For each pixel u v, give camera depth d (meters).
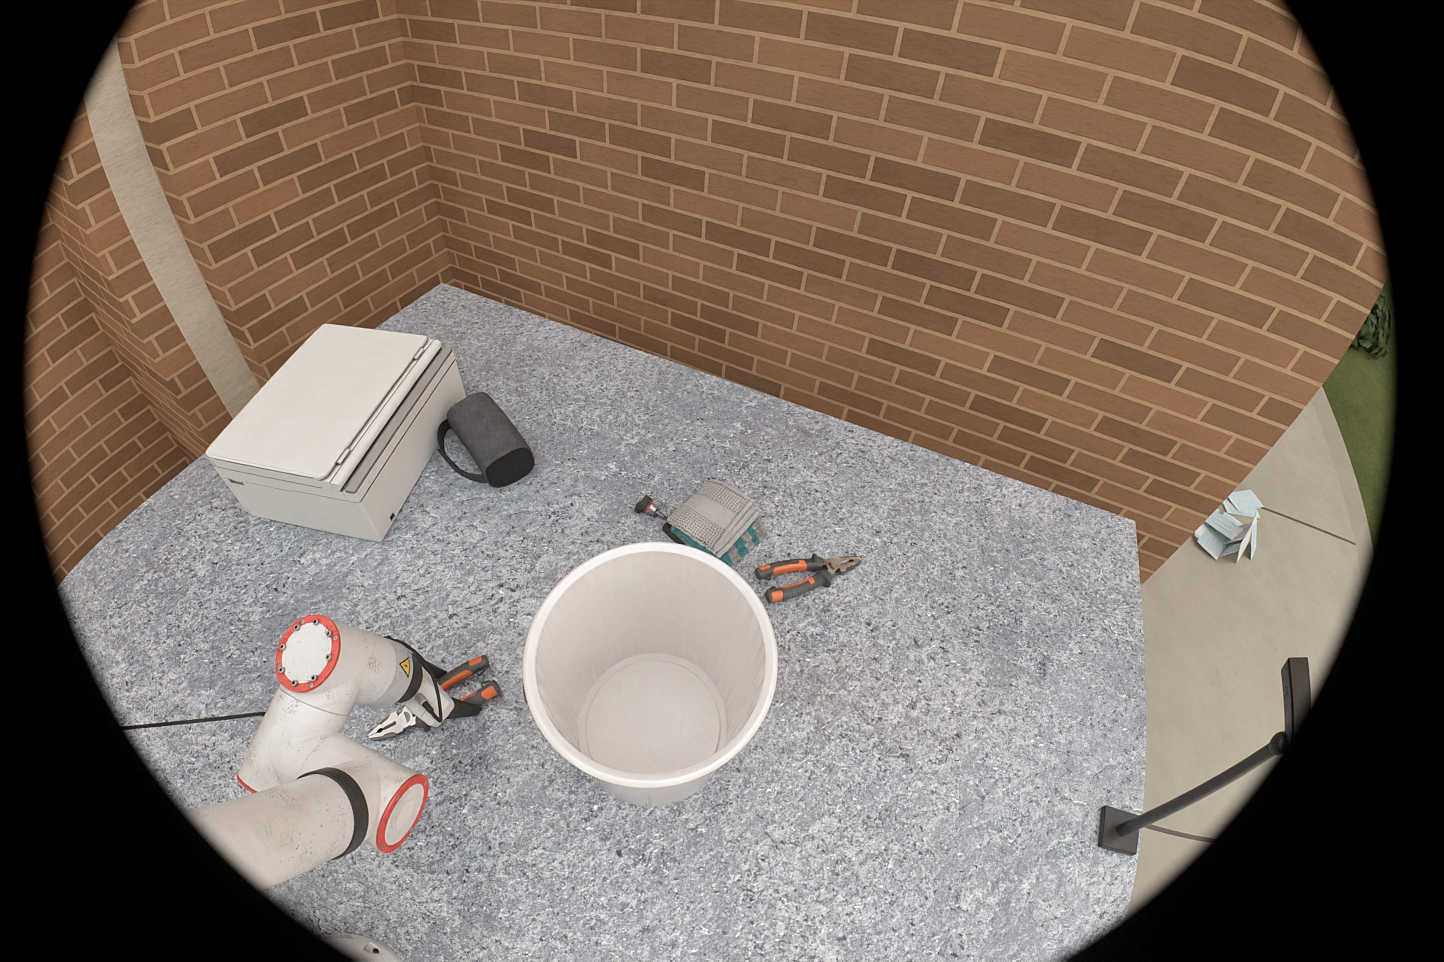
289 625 0.872
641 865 0.681
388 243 1.929
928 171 1.271
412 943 0.581
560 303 2.070
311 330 1.767
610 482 1.137
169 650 0.808
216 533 0.979
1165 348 1.245
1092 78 1.026
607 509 1.090
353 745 0.539
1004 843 0.708
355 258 1.830
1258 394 1.195
